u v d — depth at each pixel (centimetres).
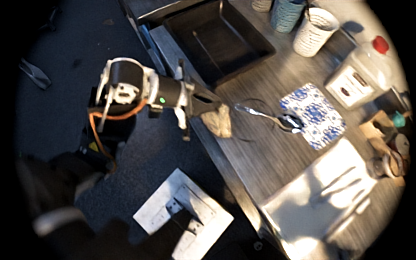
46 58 167.7
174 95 30.8
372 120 49.6
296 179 48.6
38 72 143.3
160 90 29.2
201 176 132.2
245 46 62.9
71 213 17.1
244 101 56.2
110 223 21.2
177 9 68.1
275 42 64.1
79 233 16.2
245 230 120.9
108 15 185.6
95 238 16.8
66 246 14.0
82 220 18.2
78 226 16.7
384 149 48.0
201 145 139.6
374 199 46.7
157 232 35.8
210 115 45.4
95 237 17.2
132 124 32.3
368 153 51.2
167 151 137.9
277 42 64.1
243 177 49.0
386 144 49.4
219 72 59.3
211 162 135.5
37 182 17.0
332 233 44.2
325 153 50.9
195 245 76.8
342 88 51.8
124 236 21.0
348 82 48.8
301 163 50.3
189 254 75.6
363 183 48.1
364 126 51.8
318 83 58.8
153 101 30.0
